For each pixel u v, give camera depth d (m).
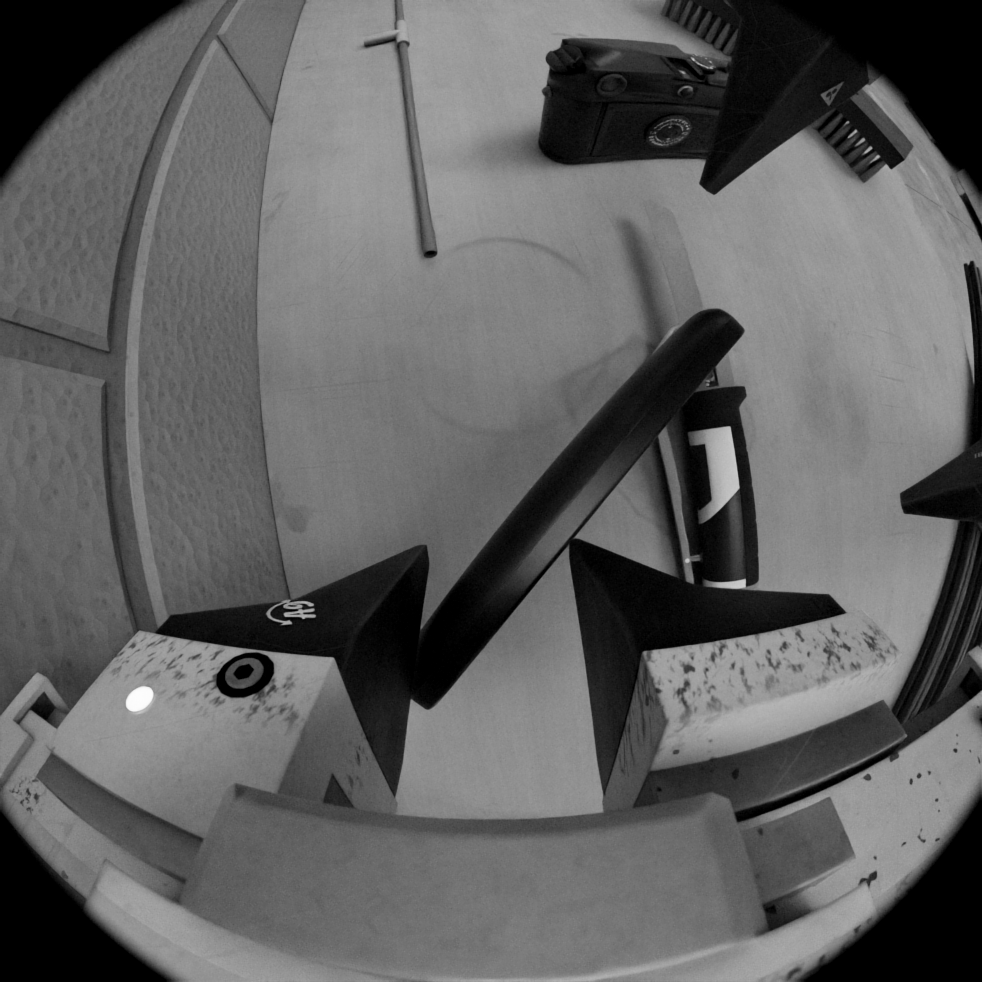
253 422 0.191
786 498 0.199
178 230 0.120
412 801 0.208
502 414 0.197
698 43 0.180
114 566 0.090
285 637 0.055
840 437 0.197
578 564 0.093
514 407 0.197
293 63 0.184
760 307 0.194
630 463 0.089
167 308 0.121
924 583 0.201
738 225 0.191
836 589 0.201
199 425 0.145
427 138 0.190
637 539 0.200
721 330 0.090
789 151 0.186
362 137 0.190
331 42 0.183
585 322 0.195
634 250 0.193
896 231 0.188
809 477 0.198
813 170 0.187
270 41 0.151
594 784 0.207
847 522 0.199
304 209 0.192
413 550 0.104
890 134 0.122
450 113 0.189
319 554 0.201
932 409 0.195
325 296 0.195
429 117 0.189
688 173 0.190
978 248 0.915
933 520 0.199
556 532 0.089
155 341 0.116
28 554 0.058
